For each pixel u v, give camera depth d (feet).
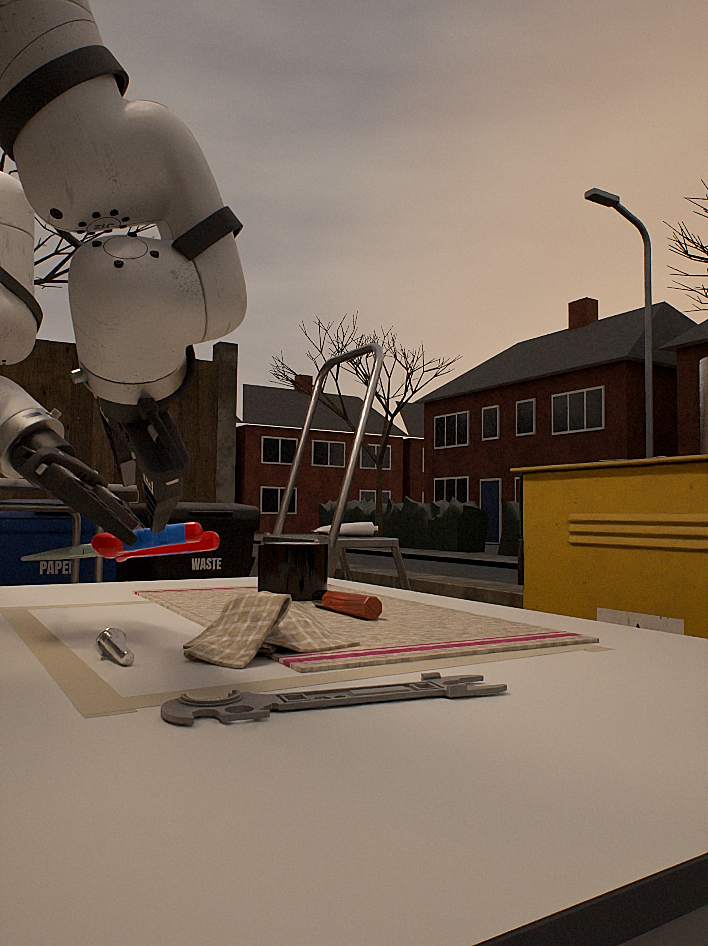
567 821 0.942
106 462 10.996
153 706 1.479
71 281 1.561
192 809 0.966
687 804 1.003
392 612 2.879
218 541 2.380
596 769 1.139
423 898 0.747
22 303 2.449
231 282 1.669
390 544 6.102
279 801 0.996
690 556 3.241
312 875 0.792
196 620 2.621
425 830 0.910
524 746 1.249
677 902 0.825
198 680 1.716
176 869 0.802
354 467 5.870
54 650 2.064
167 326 1.611
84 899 0.737
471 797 1.019
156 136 1.592
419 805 0.988
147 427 1.823
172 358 1.700
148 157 1.587
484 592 6.463
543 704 1.533
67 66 1.515
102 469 10.967
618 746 1.255
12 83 1.523
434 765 1.148
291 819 0.938
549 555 3.968
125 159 1.562
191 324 1.646
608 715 1.453
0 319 2.342
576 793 1.038
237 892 0.755
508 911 0.725
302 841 0.875
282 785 1.055
